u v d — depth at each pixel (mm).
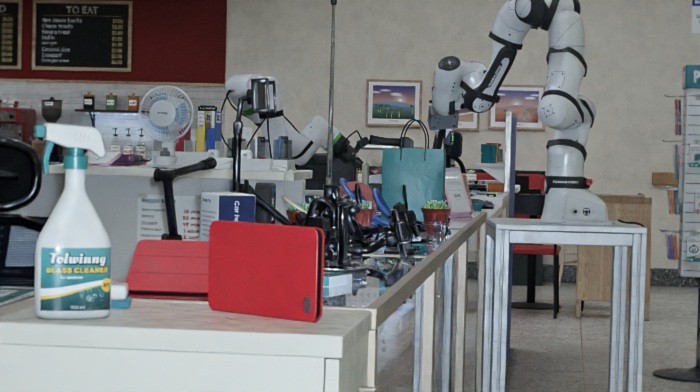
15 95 15242
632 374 4983
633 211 11838
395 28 14805
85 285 2368
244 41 14976
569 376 8841
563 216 5088
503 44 5299
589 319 11693
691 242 8755
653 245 14595
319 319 2413
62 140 2364
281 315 2442
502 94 14685
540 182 14577
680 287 14487
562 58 5093
